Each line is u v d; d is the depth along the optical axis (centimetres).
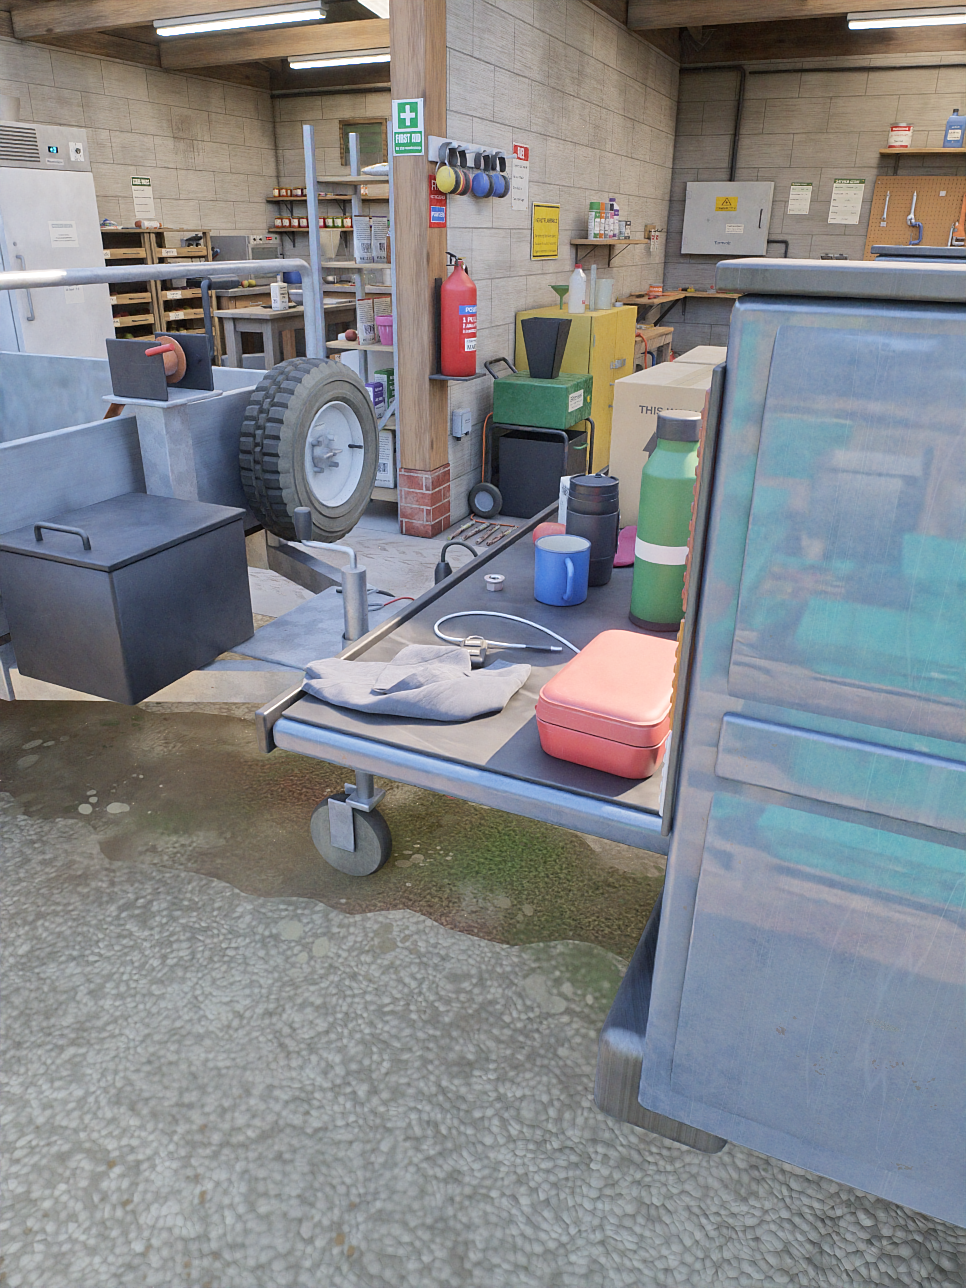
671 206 695.3
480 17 378.3
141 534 164.7
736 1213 133.2
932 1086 70.2
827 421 55.4
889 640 58.8
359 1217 132.5
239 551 181.1
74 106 620.2
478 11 375.8
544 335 425.7
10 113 523.9
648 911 193.5
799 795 65.7
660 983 79.0
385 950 182.3
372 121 766.0
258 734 103.9
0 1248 127.1
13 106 524.1
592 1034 163.3
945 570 55.6
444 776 94.6
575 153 502.6
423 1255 127.5
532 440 439.1
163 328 669.4
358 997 171.2
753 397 57.3
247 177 790.3
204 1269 125.1
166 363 190.7
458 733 99.4
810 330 54.4
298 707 104.5
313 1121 147.2
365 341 413.9
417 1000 170.7
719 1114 81.9
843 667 60.9
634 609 126.6
